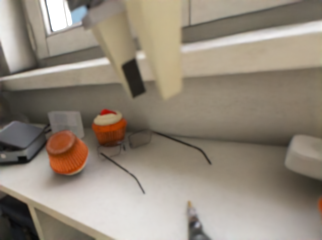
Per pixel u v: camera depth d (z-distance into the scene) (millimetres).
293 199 266
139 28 147
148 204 311
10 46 787
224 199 289
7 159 528
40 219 414
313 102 336
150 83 491
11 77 718
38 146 561
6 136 532
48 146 402
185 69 369
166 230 264
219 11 434
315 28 271
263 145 381
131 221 289
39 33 772
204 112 443
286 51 283
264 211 259
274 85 357
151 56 152
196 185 325
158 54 150
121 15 192
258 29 413
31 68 867
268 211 258
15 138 531
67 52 726
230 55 322
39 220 413
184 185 331
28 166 504
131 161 427
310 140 275
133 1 137
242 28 436
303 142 272
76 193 371
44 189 403
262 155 356
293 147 264
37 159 528
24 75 668
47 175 447
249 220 252
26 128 585
